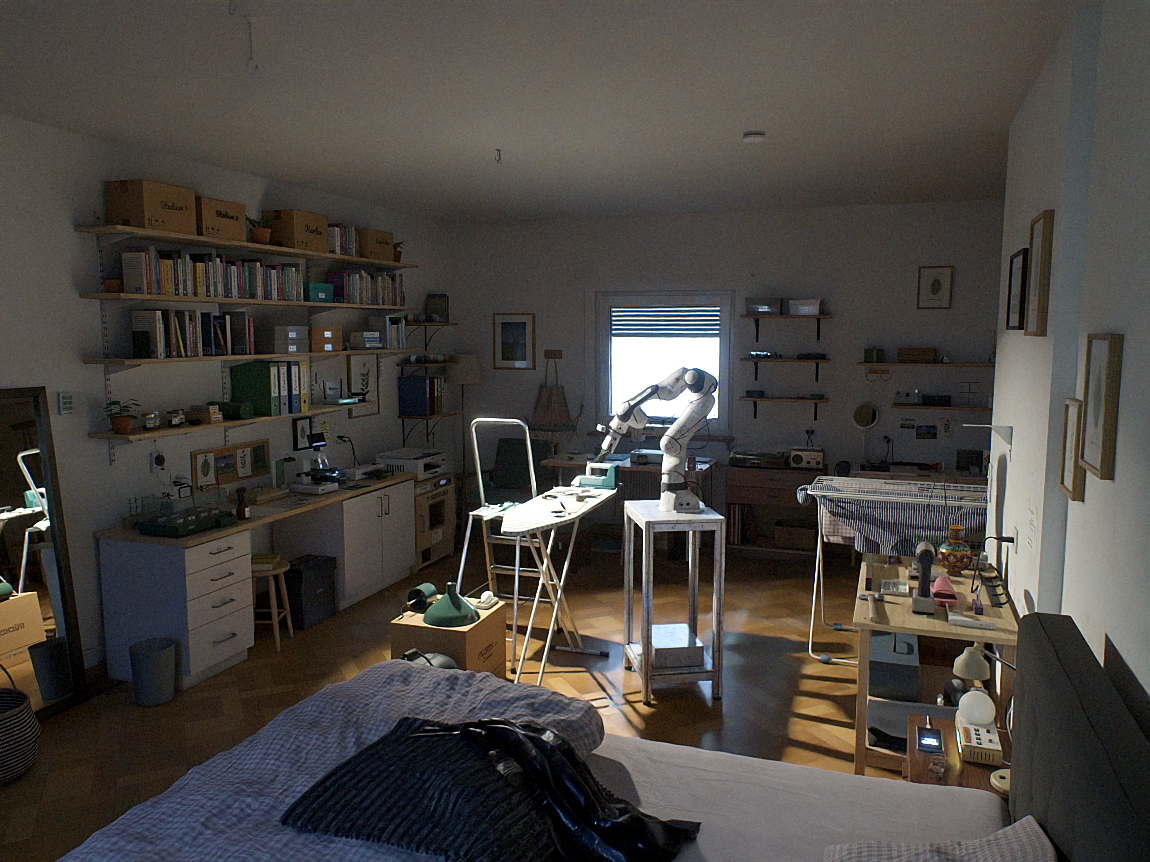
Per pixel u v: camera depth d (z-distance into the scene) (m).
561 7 2.574
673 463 4.290
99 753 3.731
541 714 2.449
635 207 6.830
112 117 3.956
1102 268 2.407
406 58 3.065
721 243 7.095
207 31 2.799
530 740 2.159
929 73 3.242
